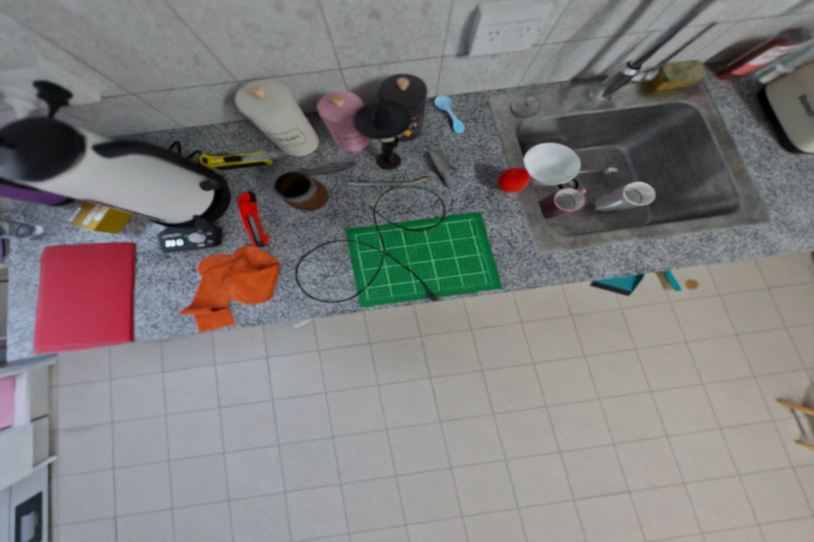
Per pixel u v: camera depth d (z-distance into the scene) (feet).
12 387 3.868
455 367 4.232
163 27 1.089
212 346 4.310
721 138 1.692
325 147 1.707
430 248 1.583
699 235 1.594
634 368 4.212
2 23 0.997
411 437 4.064
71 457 4.046
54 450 4.064
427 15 1.191
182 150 1.710
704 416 4.088
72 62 1.188
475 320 4.353
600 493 3.920
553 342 4.287
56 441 4.085
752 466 3.968
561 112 1.730
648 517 3.864
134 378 4.234
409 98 1.333
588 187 2.232
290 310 1.534
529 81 1.745
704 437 4.038
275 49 1.259
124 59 1.207
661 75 1.692
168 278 1.570
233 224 1.624
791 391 4.140
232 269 1.523
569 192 1.966
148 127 1.696
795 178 1.651
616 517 3.867
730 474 3.951
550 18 1.291
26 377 3.927
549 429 4.070
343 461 4.014
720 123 1.705
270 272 1.527
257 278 1.508
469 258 1.571
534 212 1.616
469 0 1.148
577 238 1.587
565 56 1.561
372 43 1.298
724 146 1.682
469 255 1.575
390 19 1.186
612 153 2.283
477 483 3.952
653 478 3.949
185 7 1.026
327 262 1.580
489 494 3.927
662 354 4.245
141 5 0.999
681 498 3.903
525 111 1.707
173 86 1.397
